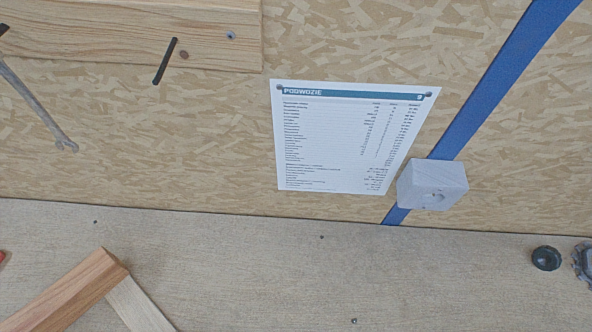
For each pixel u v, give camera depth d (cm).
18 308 64.9
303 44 37.2
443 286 72.0
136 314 64.5
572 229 77.9
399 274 72.8
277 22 35.0
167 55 33.0
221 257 72.4
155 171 63.3
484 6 32.2
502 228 78.8
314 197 69.6
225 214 77.5
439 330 67.4
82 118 50.5
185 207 77.0
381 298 70.0
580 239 79.3
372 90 42.4
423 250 75.8
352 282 71.3
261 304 68.1
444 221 76.7
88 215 75.3
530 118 45.6
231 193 69.8
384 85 41.6
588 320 70.1
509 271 74.4
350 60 38.8
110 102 47.1
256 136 52.2
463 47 36.5
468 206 69.6
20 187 72.7
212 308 67.2
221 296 68.4
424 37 35.7
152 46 35.9
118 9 32.1
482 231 80.9
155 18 32.9
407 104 44.3
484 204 68.5
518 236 78.8
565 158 53.2
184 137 53.4
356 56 38.3
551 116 45.0
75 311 61.1
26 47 36.6
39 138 55.6
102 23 33.6
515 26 33.9
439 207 57.9
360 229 77.5
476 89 41.3
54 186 71.3
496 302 70.8
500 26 33.9
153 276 69.6
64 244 71.6
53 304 56.9
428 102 43.9
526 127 47.3
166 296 67.8
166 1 31.8
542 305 70.9
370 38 36.2
